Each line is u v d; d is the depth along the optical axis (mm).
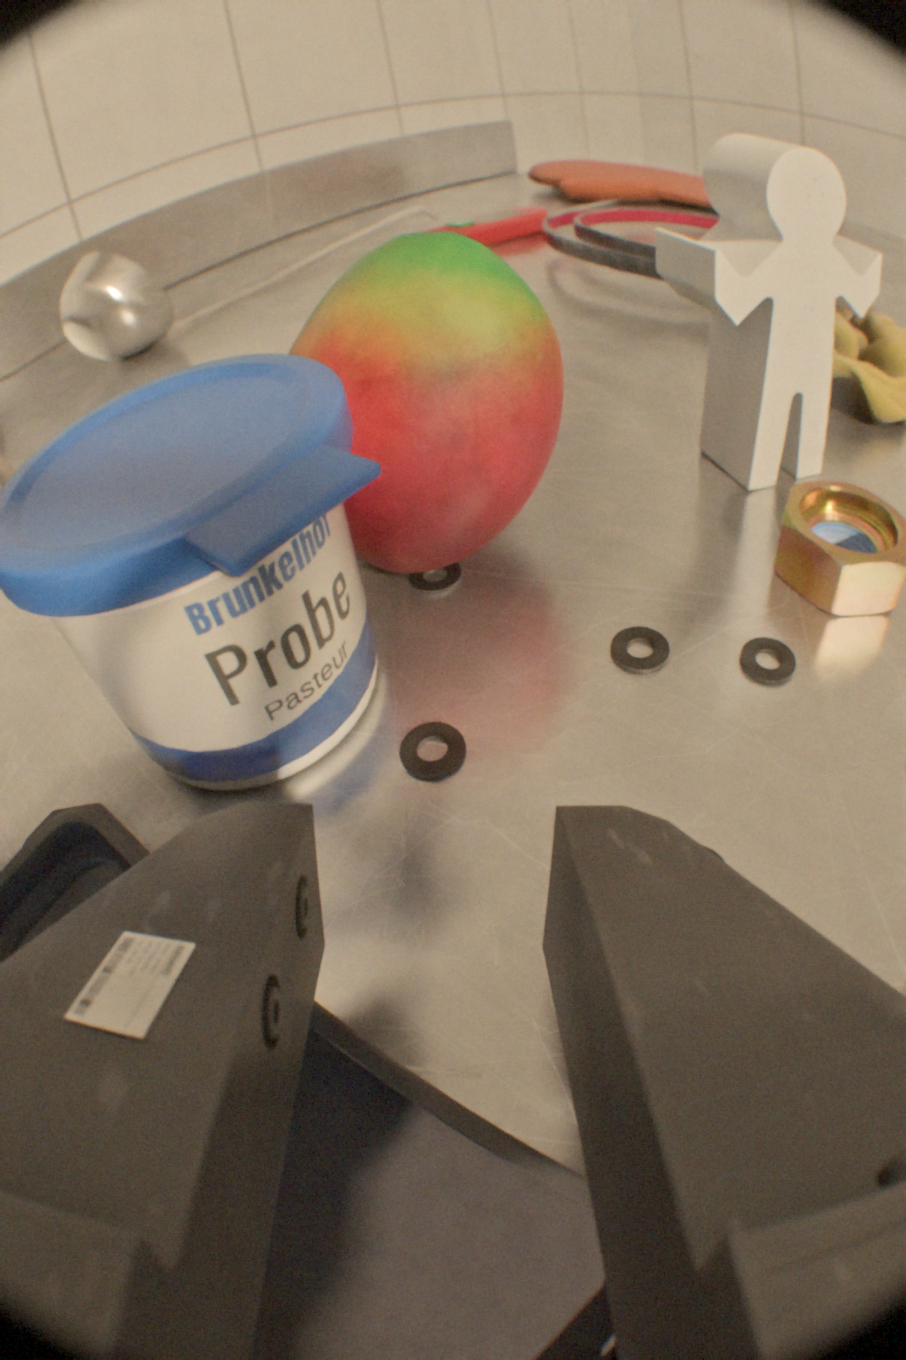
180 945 65
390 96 580
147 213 463
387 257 134
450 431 140
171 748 138
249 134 502
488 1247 81
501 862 132
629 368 265
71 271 441
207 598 111
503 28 609
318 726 145
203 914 71
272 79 476
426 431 141
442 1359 66
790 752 137
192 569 100
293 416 118
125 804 152
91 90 361
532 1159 83
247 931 69
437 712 158
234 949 66
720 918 71
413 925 125
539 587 181
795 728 141
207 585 109
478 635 172
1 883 122
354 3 466
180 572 99
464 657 168
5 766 165
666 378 256
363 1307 74
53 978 57
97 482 116
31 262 426
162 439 123
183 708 127
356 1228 84
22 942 129
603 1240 52
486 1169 90
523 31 632
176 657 116
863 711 141
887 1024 51
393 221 497
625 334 291
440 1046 109
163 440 122
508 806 140
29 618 208
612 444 224
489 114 688
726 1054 51
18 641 201
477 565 190
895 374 223
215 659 120
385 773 149
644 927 70
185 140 461
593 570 183
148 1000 56
